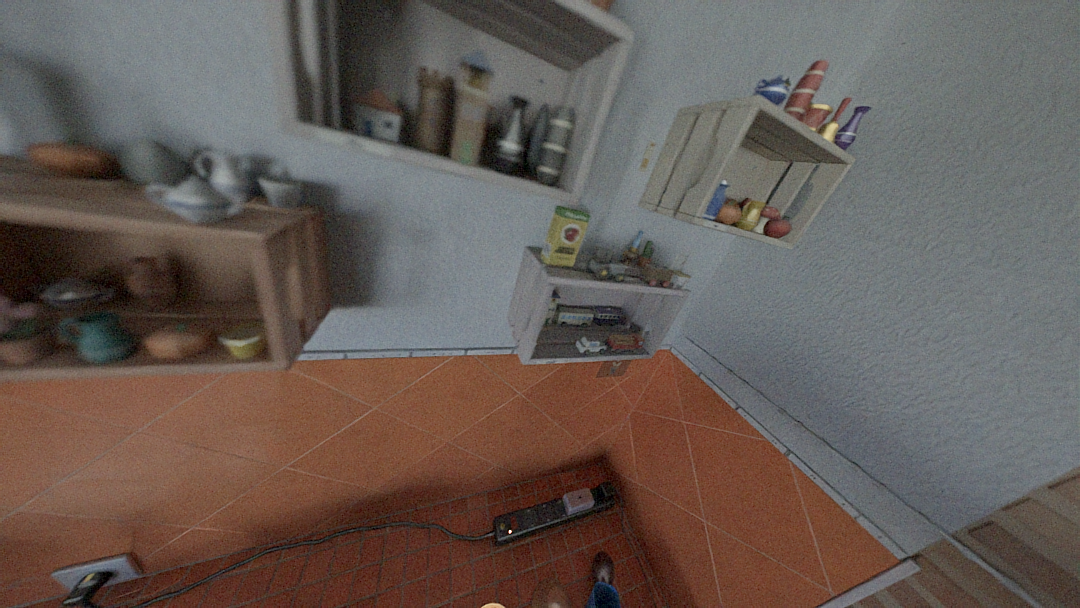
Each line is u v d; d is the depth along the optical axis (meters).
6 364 0.215
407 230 0.375
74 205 0.190
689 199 0.382
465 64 0.216
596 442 0.870
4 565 0.411
